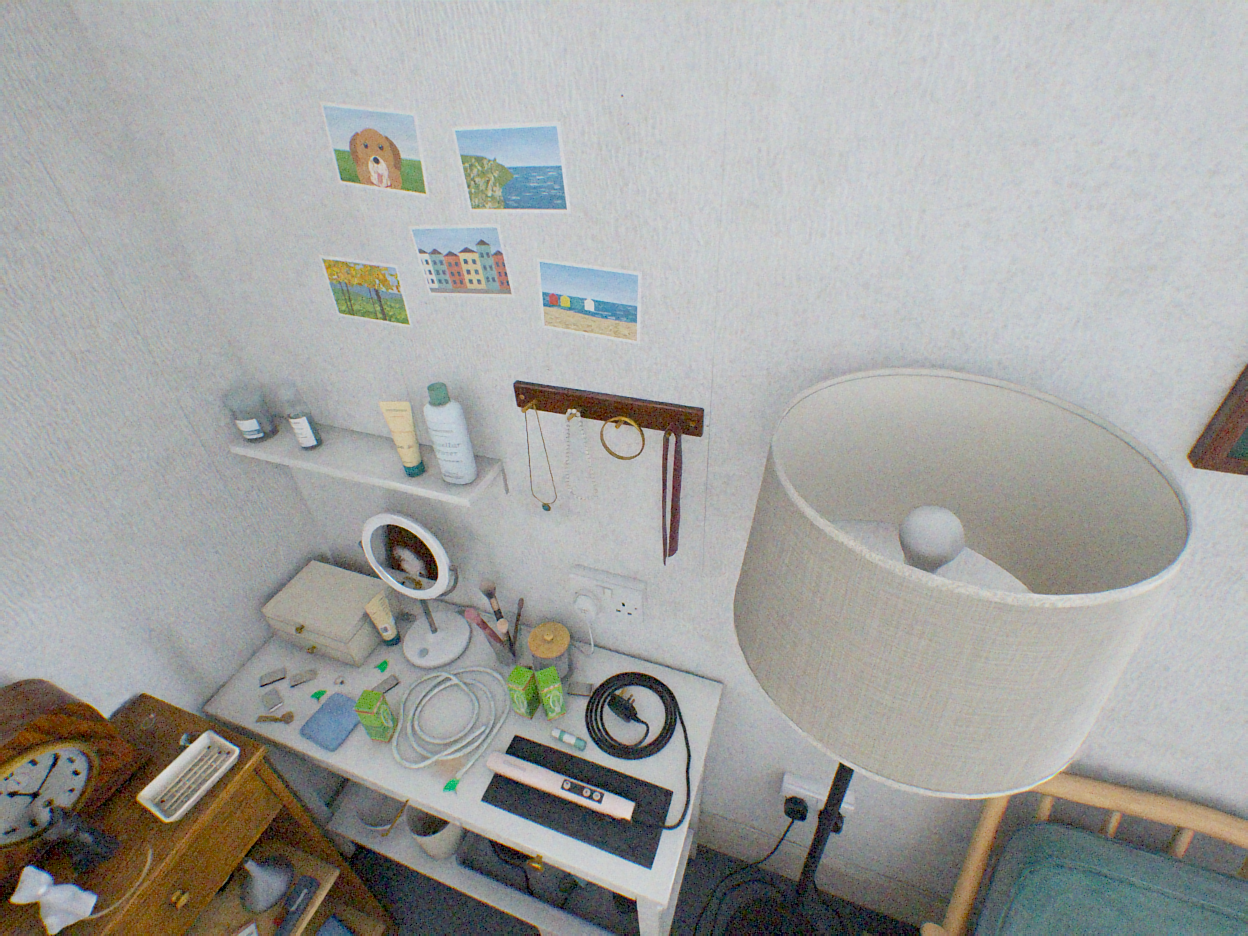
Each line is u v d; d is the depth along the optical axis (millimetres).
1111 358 623
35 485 882
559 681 1079
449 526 1219
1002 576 822
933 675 454
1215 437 609
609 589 1091
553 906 1308
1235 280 551
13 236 810
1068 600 394
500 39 654
